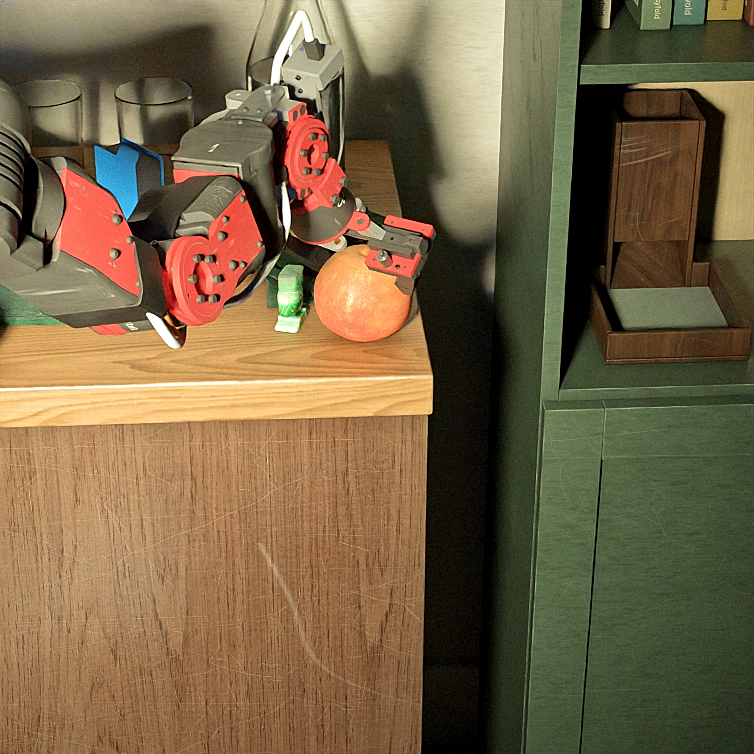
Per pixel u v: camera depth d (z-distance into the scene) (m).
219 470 1.541
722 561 1.804
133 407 1.481
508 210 1.896
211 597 1.604
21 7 1.862
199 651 1.632
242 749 1.690
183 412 1.486
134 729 1.670
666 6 1.642
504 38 1.888
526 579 1.843
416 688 1.668
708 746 1.919
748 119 1.938
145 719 1.665
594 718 1.891
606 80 1.577
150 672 1.640
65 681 1.638
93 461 1.529
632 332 1.739
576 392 1.713
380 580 1.607
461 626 2.280
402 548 1.592
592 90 1.910
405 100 1.938
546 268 1.652
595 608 1.822
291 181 1.344
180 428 1.519
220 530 1.571
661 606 1.826
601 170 1.879
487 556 2.172
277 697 1.663
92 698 1.650
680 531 1.783
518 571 1.901
